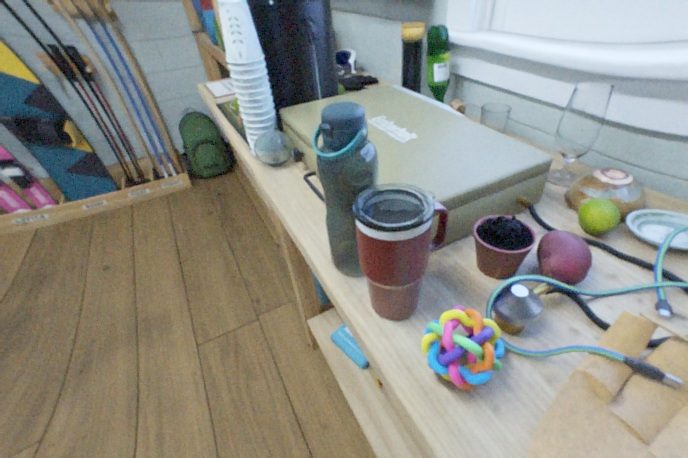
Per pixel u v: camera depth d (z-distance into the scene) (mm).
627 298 483
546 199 676
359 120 402
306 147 767
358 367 1173
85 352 1536
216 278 1835
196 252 2011
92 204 2353
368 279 441
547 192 694
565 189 699
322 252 595
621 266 529
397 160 621
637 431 333
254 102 807
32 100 2143
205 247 2041
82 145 2309
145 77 2367
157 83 2415
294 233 644
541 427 327
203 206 2387
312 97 905
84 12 2095
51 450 1270
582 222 577
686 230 540
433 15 1051
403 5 1154
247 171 2534
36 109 2163
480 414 376
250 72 766
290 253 1121
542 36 830
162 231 2192
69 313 1716
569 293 470
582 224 579
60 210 2295
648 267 518
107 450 1234
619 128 712
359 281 537
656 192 671
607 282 507
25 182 2229
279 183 788
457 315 384
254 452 1177
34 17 2085
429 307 491
